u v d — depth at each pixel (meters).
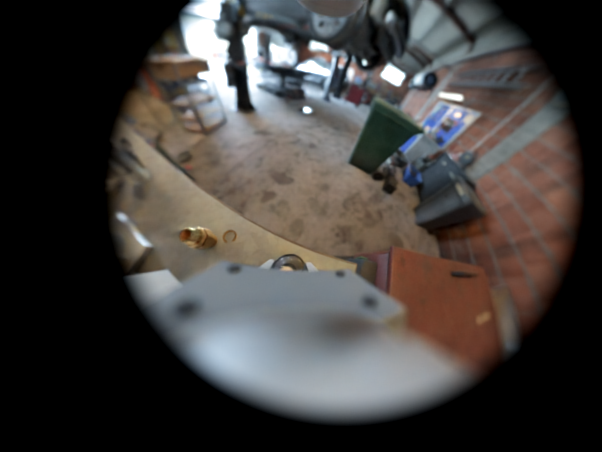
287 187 1.134
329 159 1.657
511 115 0.761
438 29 1.874
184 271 0.073
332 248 0.950
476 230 0.993
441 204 1.210
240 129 1.328
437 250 1.395
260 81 3.119
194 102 0.700
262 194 0.976
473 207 0.848
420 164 2.278
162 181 0.104
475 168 1.262
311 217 1.052
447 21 1.372
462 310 0.156
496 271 0.591
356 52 1.677
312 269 0.088
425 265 0.212
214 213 0.137
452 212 1.041
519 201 0.613
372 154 1.470
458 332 0.118
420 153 2.452
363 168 1.722
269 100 2.233
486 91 1.164
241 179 0.956
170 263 0.066
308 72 2.279
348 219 1.193
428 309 0.147
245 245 0.137
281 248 0.159
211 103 1.407
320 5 0.051
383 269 0.203
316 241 0.936
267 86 2.361
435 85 3.122
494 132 1.030
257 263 0.131
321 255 0.177
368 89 6.469
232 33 0.605
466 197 0.890
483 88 1.225
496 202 0.862
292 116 2.073
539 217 0.401
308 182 1.277
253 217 0.826
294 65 3.411
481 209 0.830
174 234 0.086
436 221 1.277
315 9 0.057
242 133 1.300
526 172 0.587
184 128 0.826
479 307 0.170
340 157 1.787
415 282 0.179
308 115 2.346
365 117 4.026
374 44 1.445
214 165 0.884
